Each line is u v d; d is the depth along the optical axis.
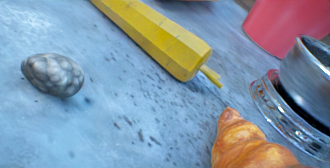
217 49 0.309
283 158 0.146
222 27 0.372
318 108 0.232
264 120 0.248
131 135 0.154
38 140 0.125
